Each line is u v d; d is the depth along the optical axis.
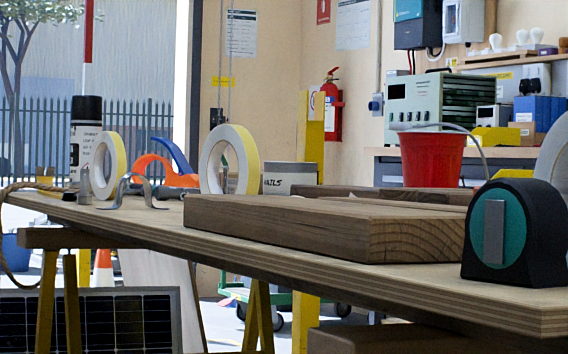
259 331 2.137
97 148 1.967
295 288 1.164
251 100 6.870
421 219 0.876
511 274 0.728
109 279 5.014
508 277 0.730
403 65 5.838
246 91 6.855
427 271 0.819
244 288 5.800
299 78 7.001
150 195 1.670
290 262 0.927
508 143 3.993
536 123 4.020
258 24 6.878
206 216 1.196
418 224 0.875
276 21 6.928
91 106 2.222
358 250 0.871
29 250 7.850
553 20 4.688
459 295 0.697
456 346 0.875
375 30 6.119
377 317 4.701
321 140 2.655
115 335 2.546
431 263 0.883
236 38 6.818
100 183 1.969
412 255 0.874
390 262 0.866
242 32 6.834
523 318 0.635
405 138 1.412
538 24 4.784
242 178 1.370
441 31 5.354
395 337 0.864
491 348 0.889
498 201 0.734
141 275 3.025
